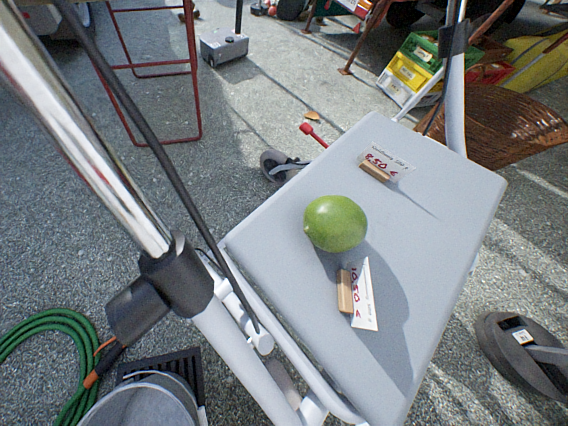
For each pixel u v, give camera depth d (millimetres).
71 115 76
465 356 636
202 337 663
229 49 1549
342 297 209
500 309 705
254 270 234
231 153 1110
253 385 158
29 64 67
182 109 1325
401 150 336
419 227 261
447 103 348
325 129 1216
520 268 779
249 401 582
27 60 67
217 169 1049
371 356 191
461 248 246
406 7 1882
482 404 577
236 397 586
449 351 642
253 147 1135
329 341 197
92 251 818
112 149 92
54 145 78
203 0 2531
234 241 252
